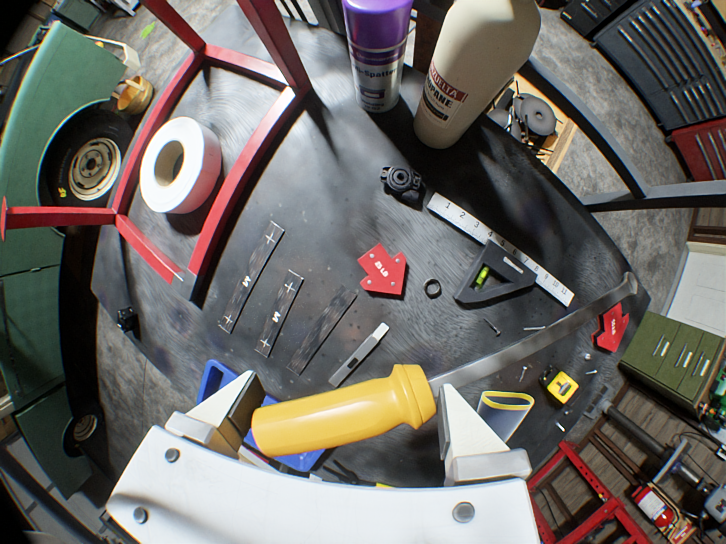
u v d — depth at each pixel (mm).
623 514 676
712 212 1180
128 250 328
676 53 546
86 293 1120
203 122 311
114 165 874
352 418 107
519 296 391
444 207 352
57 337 647
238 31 283
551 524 1276
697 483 367
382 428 108
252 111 318
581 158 1255
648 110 1222
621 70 1159
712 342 702
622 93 1193
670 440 890
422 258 371
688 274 1380
